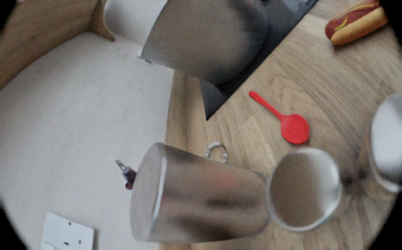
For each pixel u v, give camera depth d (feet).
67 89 0.948
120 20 1.926
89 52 1.387
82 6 1.099
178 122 1.466
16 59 0.514
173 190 0.303
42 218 0.360
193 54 0.879
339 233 0.215
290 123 0.554
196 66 0.990
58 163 0.619
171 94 1.744
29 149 0.507
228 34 0.784
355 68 0.341
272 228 0.426
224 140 0.917
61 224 0.407
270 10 0.954
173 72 2.277
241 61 0.937
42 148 0.583
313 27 0.565
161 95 1.702
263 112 0.730
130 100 1.353
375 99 0.253
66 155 0.686
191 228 0.302
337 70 0.418
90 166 0.760
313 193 0.176
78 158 0.734
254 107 0.802
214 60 0.920
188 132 1.409
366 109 0.284
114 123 1.084
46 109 0.727
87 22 1.452
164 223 0.272
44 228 0.321
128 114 1.233
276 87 0.708
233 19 0.742
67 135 0.762
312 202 0.170
